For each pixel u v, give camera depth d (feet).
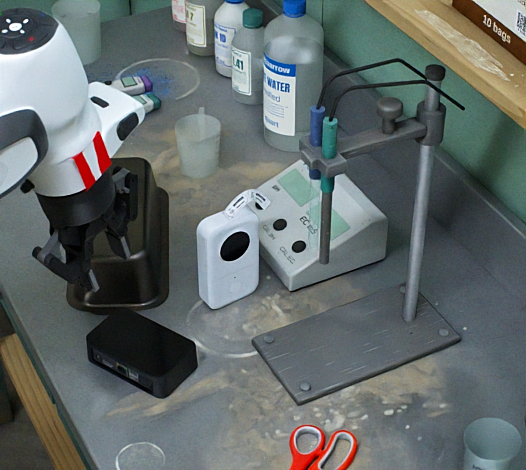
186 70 6.244
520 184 4.627
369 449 4.151
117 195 3.879
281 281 4.881
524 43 3.637
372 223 4.797
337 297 4.802
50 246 3.652
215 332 4.637
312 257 4.772
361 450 4.148
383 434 4.208
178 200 5.325
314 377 4.386
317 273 4.812
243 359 4.517
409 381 4.420
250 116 5.882
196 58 6.347
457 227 5.055
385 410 4.302
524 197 4.628
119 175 3.803
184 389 4.389
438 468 4.077
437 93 3.950
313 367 4.428
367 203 4.896
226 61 6.112
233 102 5.987
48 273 4.919
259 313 4.726
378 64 3.867
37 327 4.654
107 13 8.395
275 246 4.880
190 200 5.325
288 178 5.108
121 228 3.883
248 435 4.207
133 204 3.878
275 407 4.317
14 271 4.929
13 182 3.153
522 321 4.682
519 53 3.680
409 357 4.475
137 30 6.606
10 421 7.953
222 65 6.143
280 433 4.214
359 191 4.968
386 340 4.543
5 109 3.060
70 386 4.396
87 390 4.381
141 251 4.678
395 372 4.459
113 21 6.696
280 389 4.390
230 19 5.961
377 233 4.847
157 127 5.804
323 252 4.097
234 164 5.550
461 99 4.838
